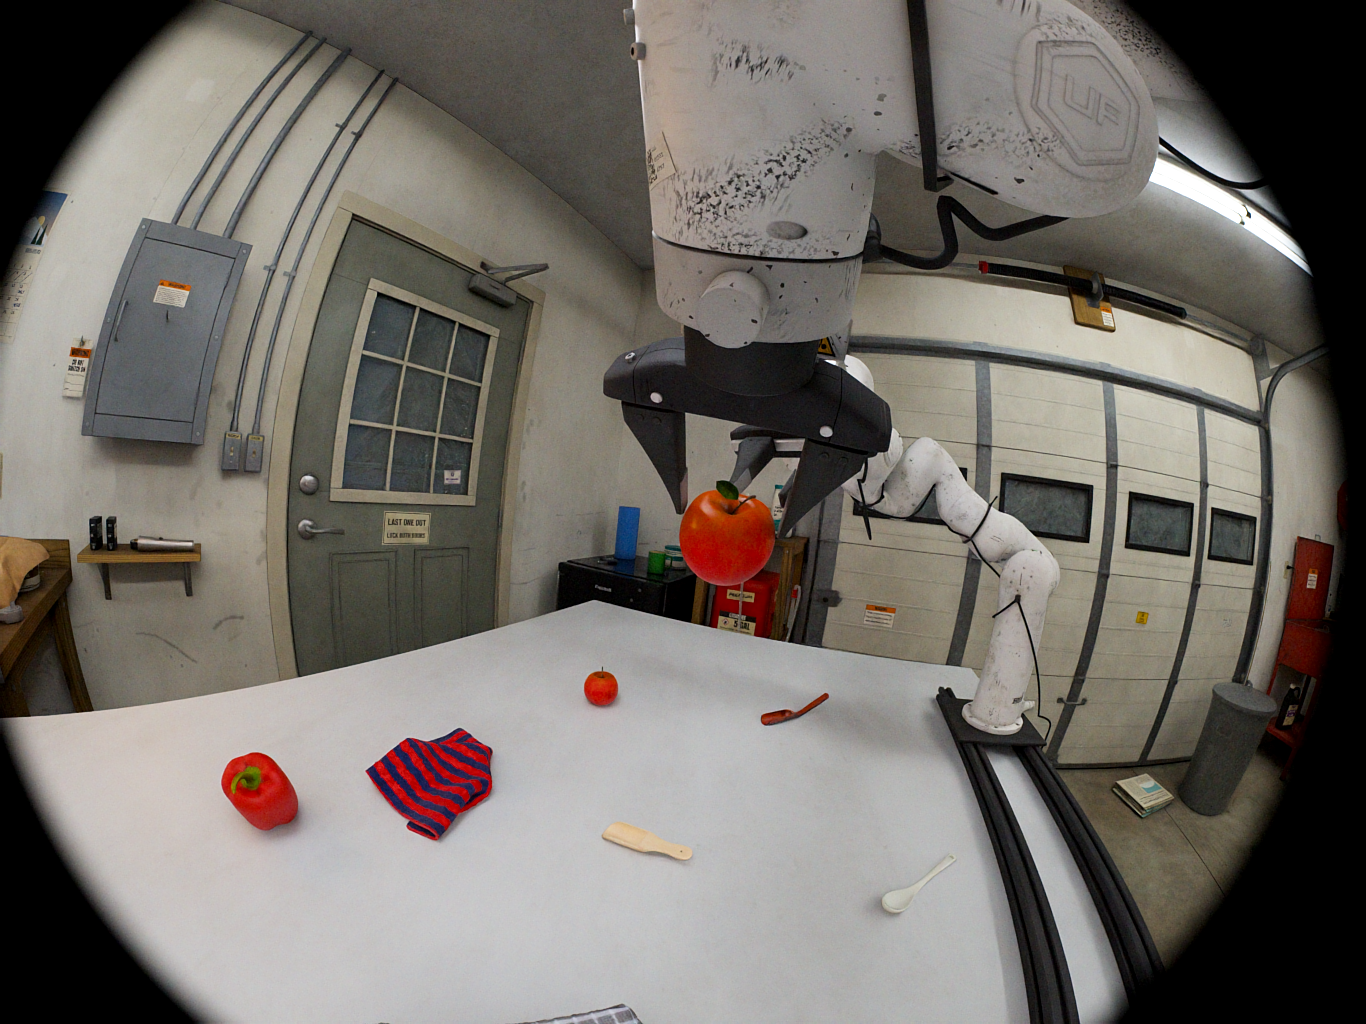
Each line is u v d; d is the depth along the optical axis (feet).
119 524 1.315
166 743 0.624
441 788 1.155
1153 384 3.049
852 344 5.801
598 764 1.575
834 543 6.020
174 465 1.819
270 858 0.529
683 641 3.366
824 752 1.735
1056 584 1.577
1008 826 0.855
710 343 0.452
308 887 0.515
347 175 2.568
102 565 1.127
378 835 0.850
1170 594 2.923
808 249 0.306
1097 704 3.533
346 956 0.365
